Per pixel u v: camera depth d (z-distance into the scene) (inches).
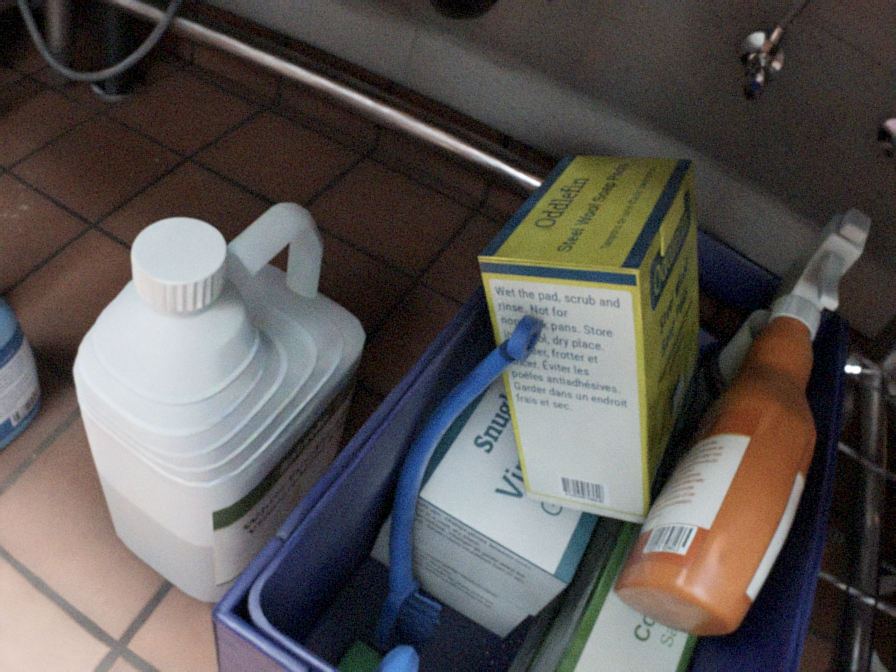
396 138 35.41
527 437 16.97
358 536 17.57
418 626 18.63
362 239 31.47
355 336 18.13
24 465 20.59
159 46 38.32
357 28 32.74
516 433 17.07
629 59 28.00
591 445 16.07
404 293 29.91
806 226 28.73
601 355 14.36
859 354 21.47
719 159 28.88
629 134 30.16
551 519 18.20
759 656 12.66
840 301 29.99
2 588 17.84
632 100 29.10
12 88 33.03
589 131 30.95
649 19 26.51
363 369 26.77
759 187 28.76
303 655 9.88
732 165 28.76
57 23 30.48
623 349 13.99
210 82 37.06
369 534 19.53
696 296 18.21
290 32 34.48
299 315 17.29
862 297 29.29
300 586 13.64
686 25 25.96
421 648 20.11
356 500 14.14
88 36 37.89
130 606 18.81
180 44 37.56
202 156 32.66
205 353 12.89
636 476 15.96
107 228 28.16
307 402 16.18
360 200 33.23
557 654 15.91
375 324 28.38
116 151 31.49
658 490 17.00
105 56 32.97
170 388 12.72
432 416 15.82
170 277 11.81
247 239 14.72
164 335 12.59
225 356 13.22
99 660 17.48
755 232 30.13
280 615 13.36
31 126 31.32
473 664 20.13
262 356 14.46
